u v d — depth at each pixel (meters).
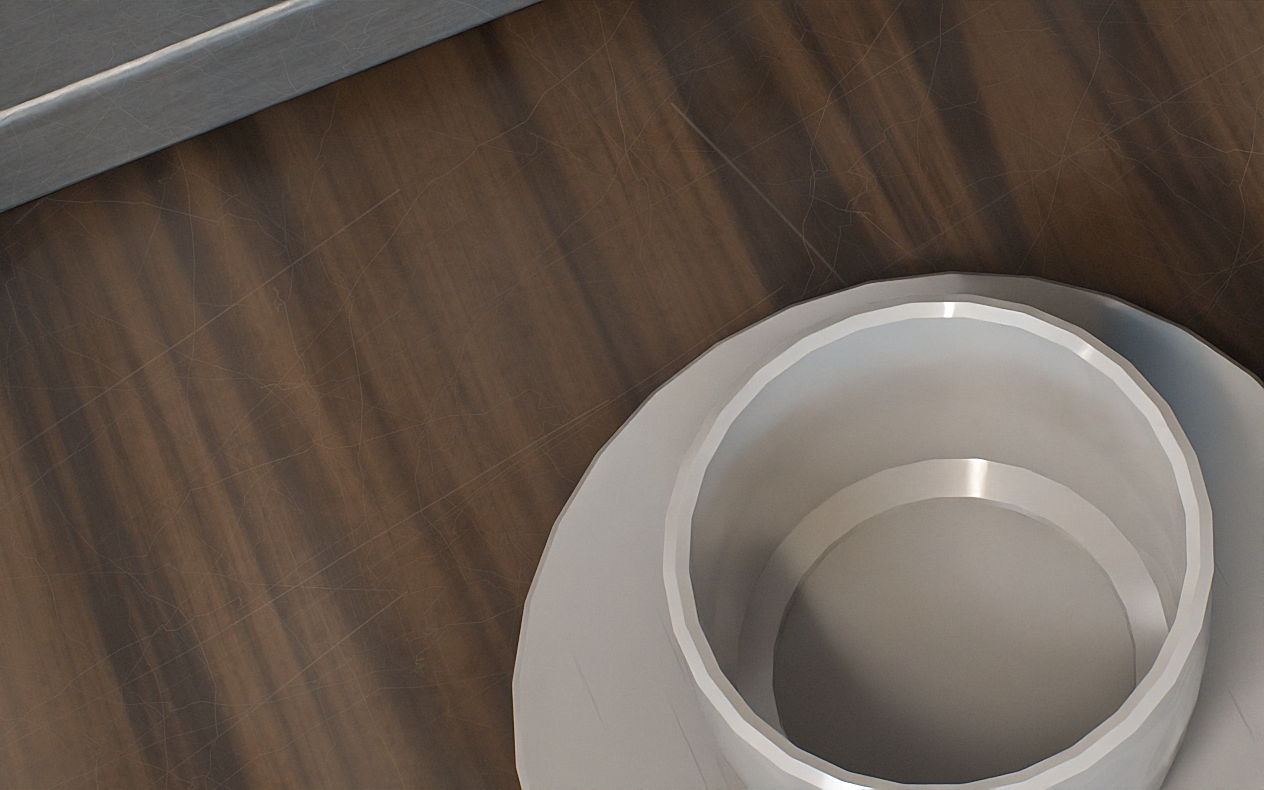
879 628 0.542
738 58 0.611
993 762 0.530
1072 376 0.509
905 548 0.548
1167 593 0.528
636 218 0.598
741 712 0.478
